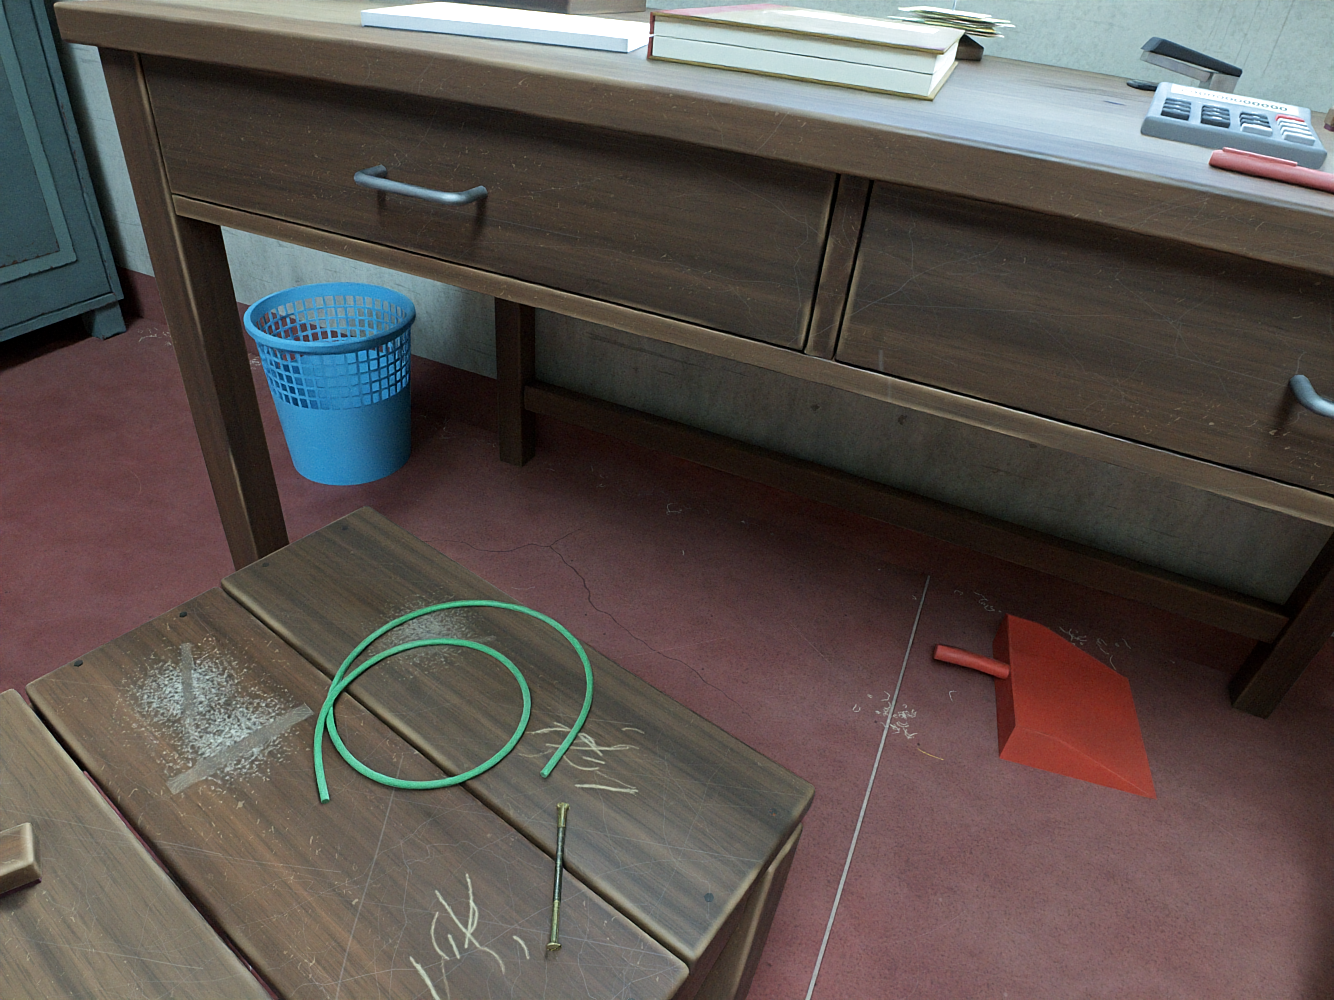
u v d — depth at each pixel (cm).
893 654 117.2
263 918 35.8
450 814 41.1
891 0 95.1
